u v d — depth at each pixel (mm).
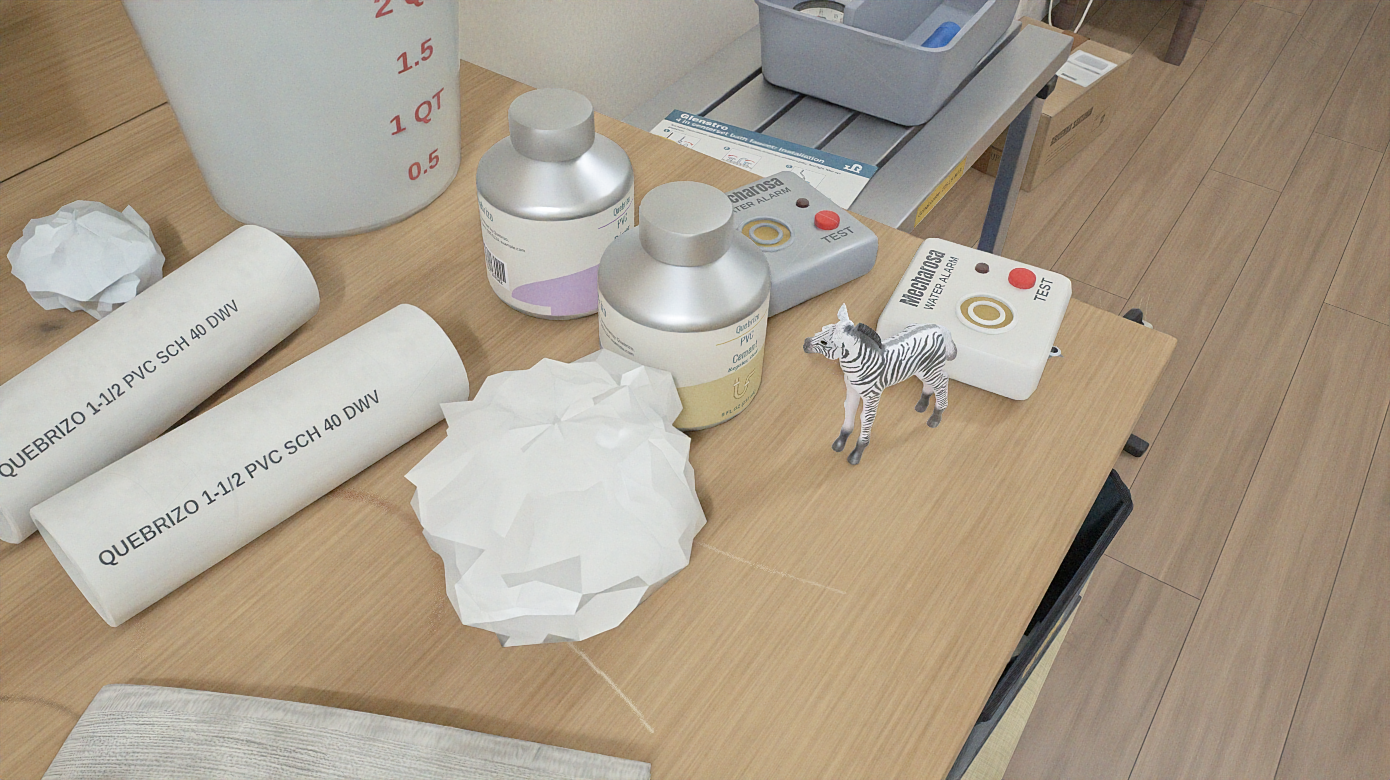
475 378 474
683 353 417
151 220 547
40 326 489
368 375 410
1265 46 2337
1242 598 1315
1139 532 1382
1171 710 1205
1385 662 1258
